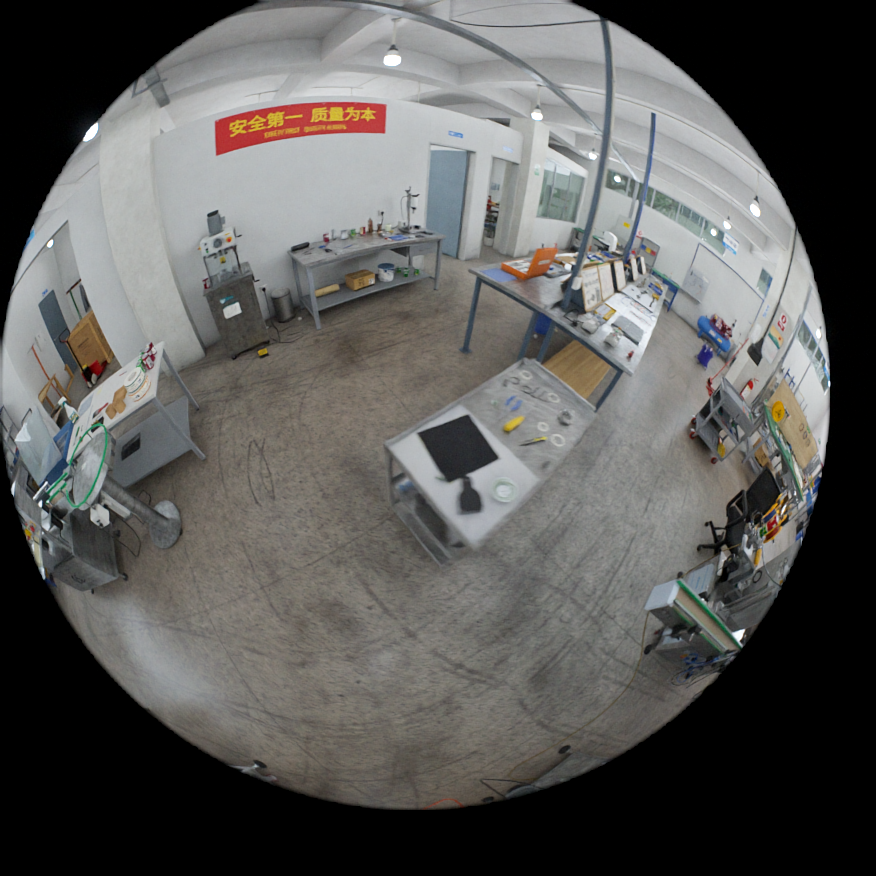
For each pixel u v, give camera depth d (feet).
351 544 4.576
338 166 7.367
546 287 6.425
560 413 3.624
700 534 3.771
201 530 4.156
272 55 2.176
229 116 3.496
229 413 6.492
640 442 6.312
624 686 1.543
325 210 8.402
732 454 5.492
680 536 3.979
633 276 9.002
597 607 3.366
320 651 2.960
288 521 4.740
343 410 6.836
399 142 7.800
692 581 2.497
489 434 3.407
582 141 11.357
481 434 3.395
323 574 4.086
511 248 16.051
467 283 12.459
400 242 8.839
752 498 2.276
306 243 8.434
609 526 4.668
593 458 6.007
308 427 6.405
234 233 6.347
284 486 5.273
